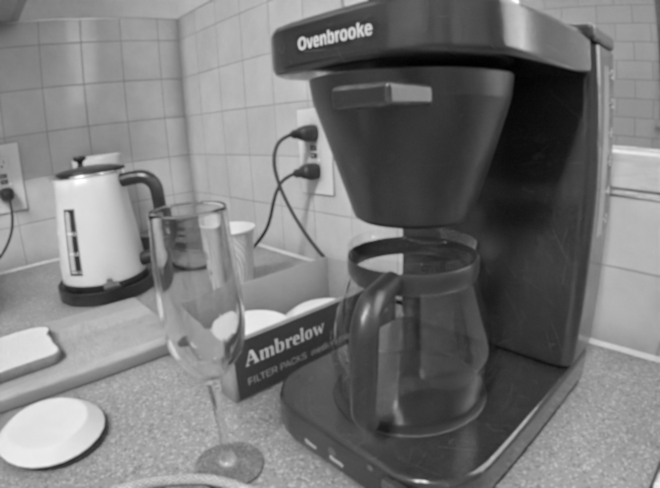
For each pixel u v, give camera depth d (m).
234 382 0.430
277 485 0.328
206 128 1.067
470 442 0.302
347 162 0.292
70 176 0.672
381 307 0.264
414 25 0.214
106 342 0.537
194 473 0.342
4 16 0.756
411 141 0.258
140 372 0.500
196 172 1.157
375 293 0.267
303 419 0.350
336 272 0.655
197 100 1.071
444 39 0.211
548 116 0.335
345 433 0.325
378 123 0.258
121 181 0.719
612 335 0.471
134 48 1.011
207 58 0.995
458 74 0.237
